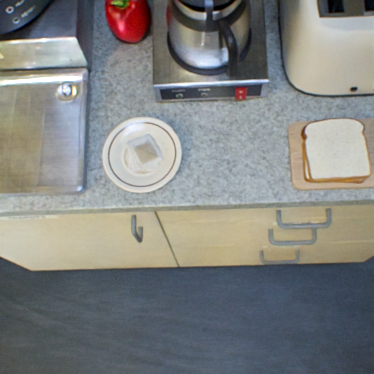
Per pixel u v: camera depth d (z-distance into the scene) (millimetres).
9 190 928
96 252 1435
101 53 1032
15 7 861
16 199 950
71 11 922
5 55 954
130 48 1031
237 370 1685
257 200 921
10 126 990
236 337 1716
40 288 1806
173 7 822
